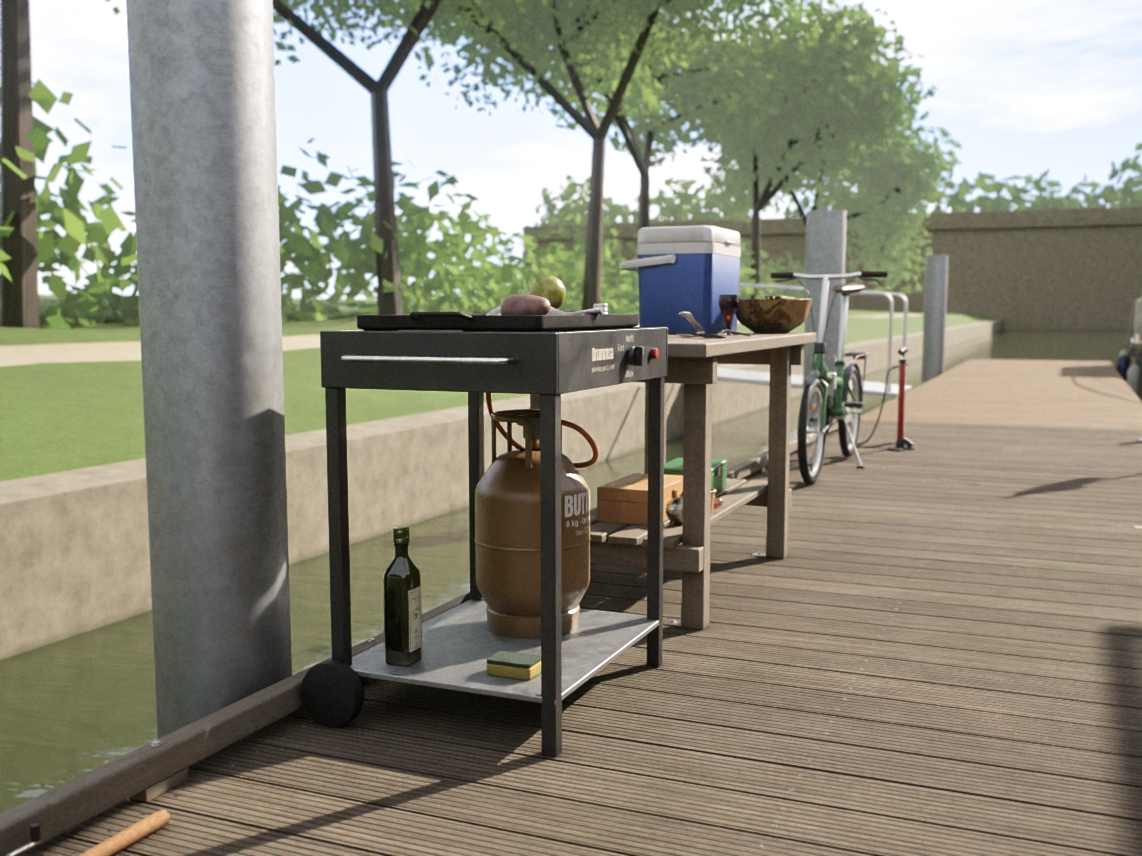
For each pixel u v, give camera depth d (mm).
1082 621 3031
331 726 2267
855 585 3428
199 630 2263
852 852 1746
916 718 2316
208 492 2234
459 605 2768
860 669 2631
